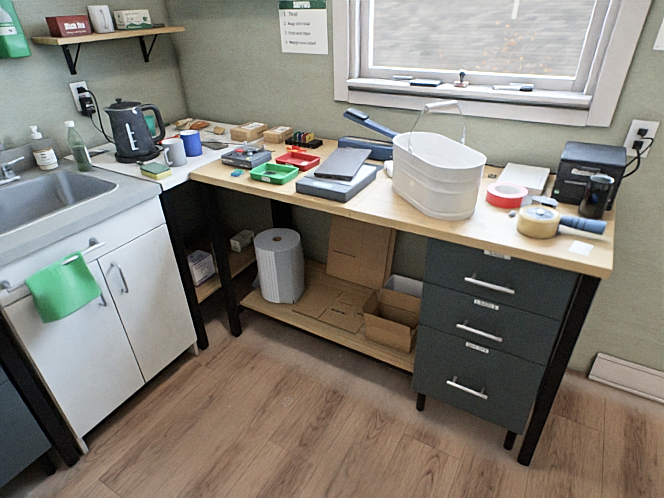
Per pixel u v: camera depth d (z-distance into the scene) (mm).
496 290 1238
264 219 2477
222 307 2351
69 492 1501
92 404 1571
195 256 2122
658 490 1453
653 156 1382
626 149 1314
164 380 1919
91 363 1522
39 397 1396
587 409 1730
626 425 1665
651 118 1338
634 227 1509
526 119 1504
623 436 1625
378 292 2103
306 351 2047
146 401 1823
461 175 1172
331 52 1773
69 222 1309
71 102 1833
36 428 1410
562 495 1445
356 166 1480
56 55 1739
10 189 1564
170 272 1736
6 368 1294
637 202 1467
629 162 1423
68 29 1632
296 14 1769
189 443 1647
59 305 1274
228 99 2181
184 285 1856
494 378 1400
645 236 1505
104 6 1729
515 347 1299
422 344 1493
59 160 1808
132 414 1769
